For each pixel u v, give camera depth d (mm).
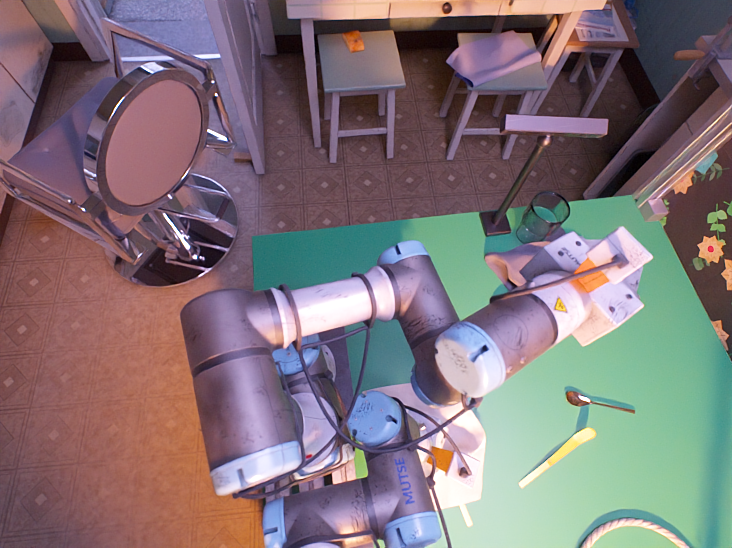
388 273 460
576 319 396
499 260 942
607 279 374
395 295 452
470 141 2117
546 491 759
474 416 782
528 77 1693
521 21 2295
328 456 547
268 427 351
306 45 1569
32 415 1513
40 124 2076
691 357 872
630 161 1678
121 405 1537
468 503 747
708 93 1386
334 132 1869
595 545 726
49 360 1597
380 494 450
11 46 1862
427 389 448
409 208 1936
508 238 978
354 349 857
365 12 1432
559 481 766
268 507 452
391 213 1922
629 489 764
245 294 409
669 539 733
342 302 437
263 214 1898
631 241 358
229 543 1369
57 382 1564
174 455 1474
